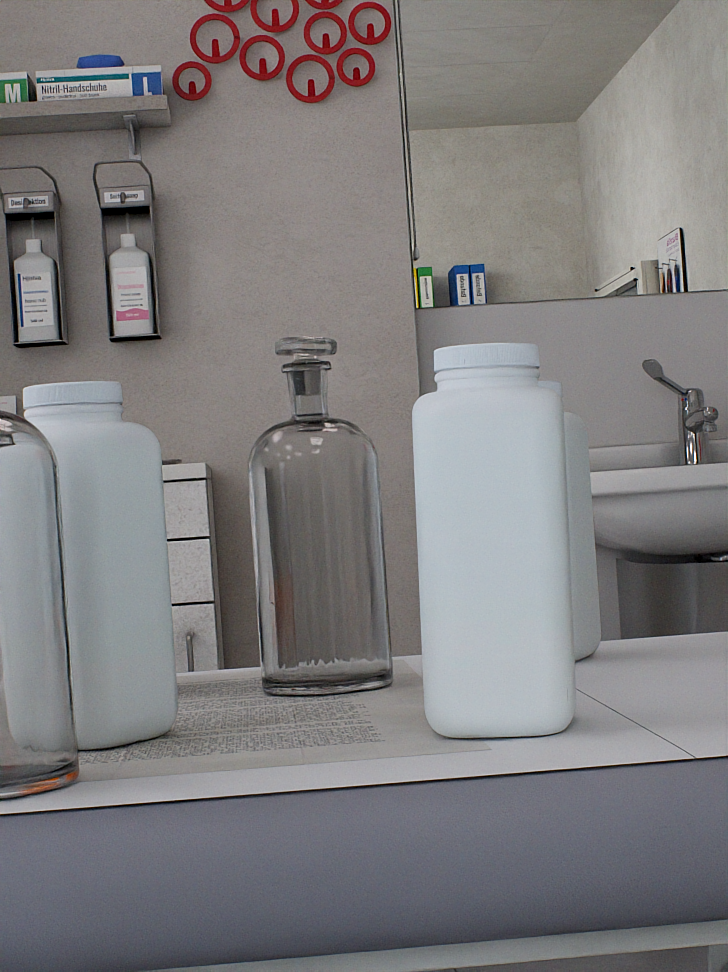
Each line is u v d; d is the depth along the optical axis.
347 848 0.740
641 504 2.828
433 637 0.872
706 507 2.831
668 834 0.748
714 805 0.754
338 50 3.174
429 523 0.872
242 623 3.148
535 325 3.266
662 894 0.750
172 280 3.147
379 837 0.742
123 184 3.143
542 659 0.863
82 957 0.735
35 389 0.947
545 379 3.266
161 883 0.732
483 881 0.741
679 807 0.753
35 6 3.136
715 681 1.052
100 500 0.927
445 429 0.869
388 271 3.175
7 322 3.126
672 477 2.803
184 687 1.227
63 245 3.134
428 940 0.753
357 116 3.175
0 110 2.988
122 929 0.731
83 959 0.736
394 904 0.739
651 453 3.242
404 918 0.742
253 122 3.161
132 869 0.733
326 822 0.746
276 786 0.778
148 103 3.006
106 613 0.926
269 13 3.166
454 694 0.868
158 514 0.965
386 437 3.171
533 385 0.890
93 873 0.731
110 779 0.828
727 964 1.186
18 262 3.058
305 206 3.166
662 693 1.012
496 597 0.865
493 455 0.865
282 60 3.141
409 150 3.240
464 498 0.867
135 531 0.947
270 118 3.164
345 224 3.171
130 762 0.879
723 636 1.333
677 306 3.286
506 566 0.864
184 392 3.146
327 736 0.926
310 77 3.170
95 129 3.129
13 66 3.132
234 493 3.150
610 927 0.763
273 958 0.755
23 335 3.056
